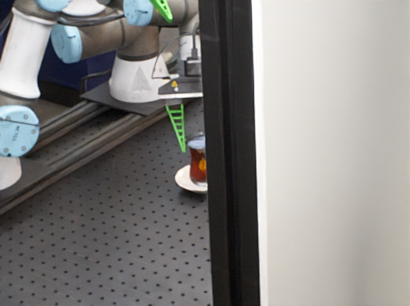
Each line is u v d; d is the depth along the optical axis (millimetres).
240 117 710
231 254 767
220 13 692
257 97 696
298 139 740
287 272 769
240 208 739
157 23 2043
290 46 705
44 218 2070
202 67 713
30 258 1953
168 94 2105
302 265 784
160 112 2411
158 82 2403
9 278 1901
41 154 2293
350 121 792
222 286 777
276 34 689
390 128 845
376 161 839
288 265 768
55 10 1909
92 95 2443
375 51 798
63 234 2017
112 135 2293
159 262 1924
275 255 751
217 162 736
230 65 711
